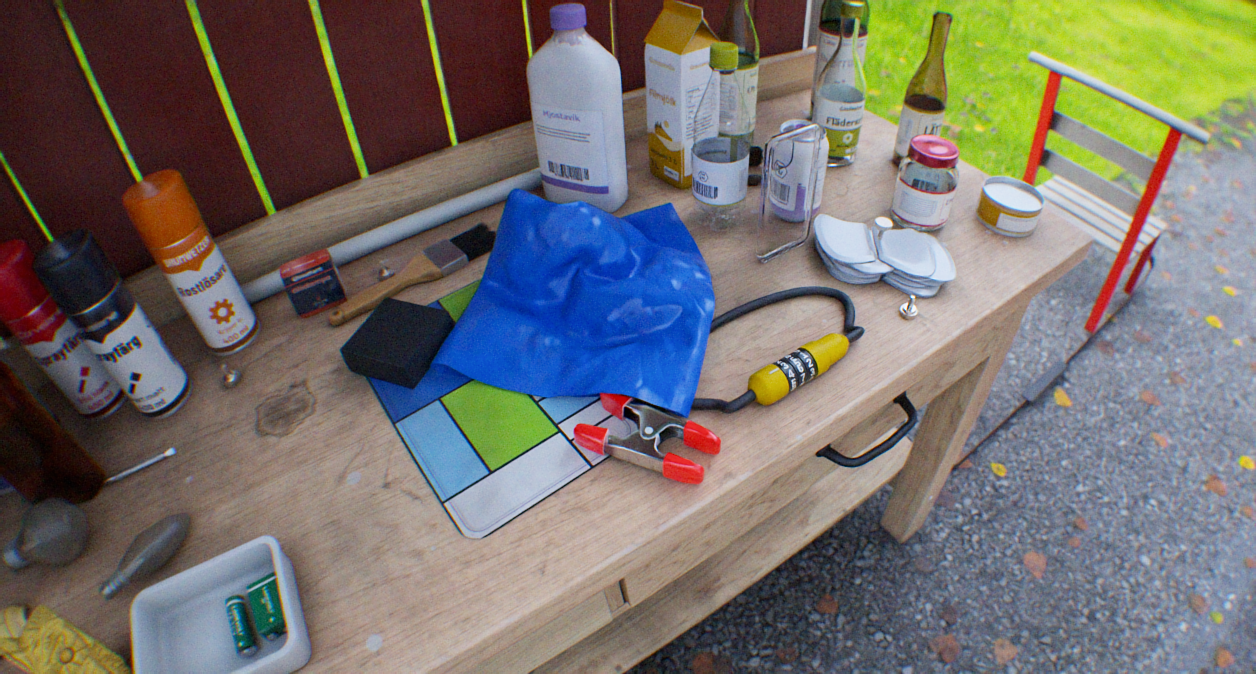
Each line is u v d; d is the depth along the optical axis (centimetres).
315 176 68.2
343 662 39.3
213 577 40.4
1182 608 122.3
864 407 60.3
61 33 41.2
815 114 86.1
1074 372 174.4
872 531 137.7
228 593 41.4
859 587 128.1
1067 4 464.6
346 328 63.2
